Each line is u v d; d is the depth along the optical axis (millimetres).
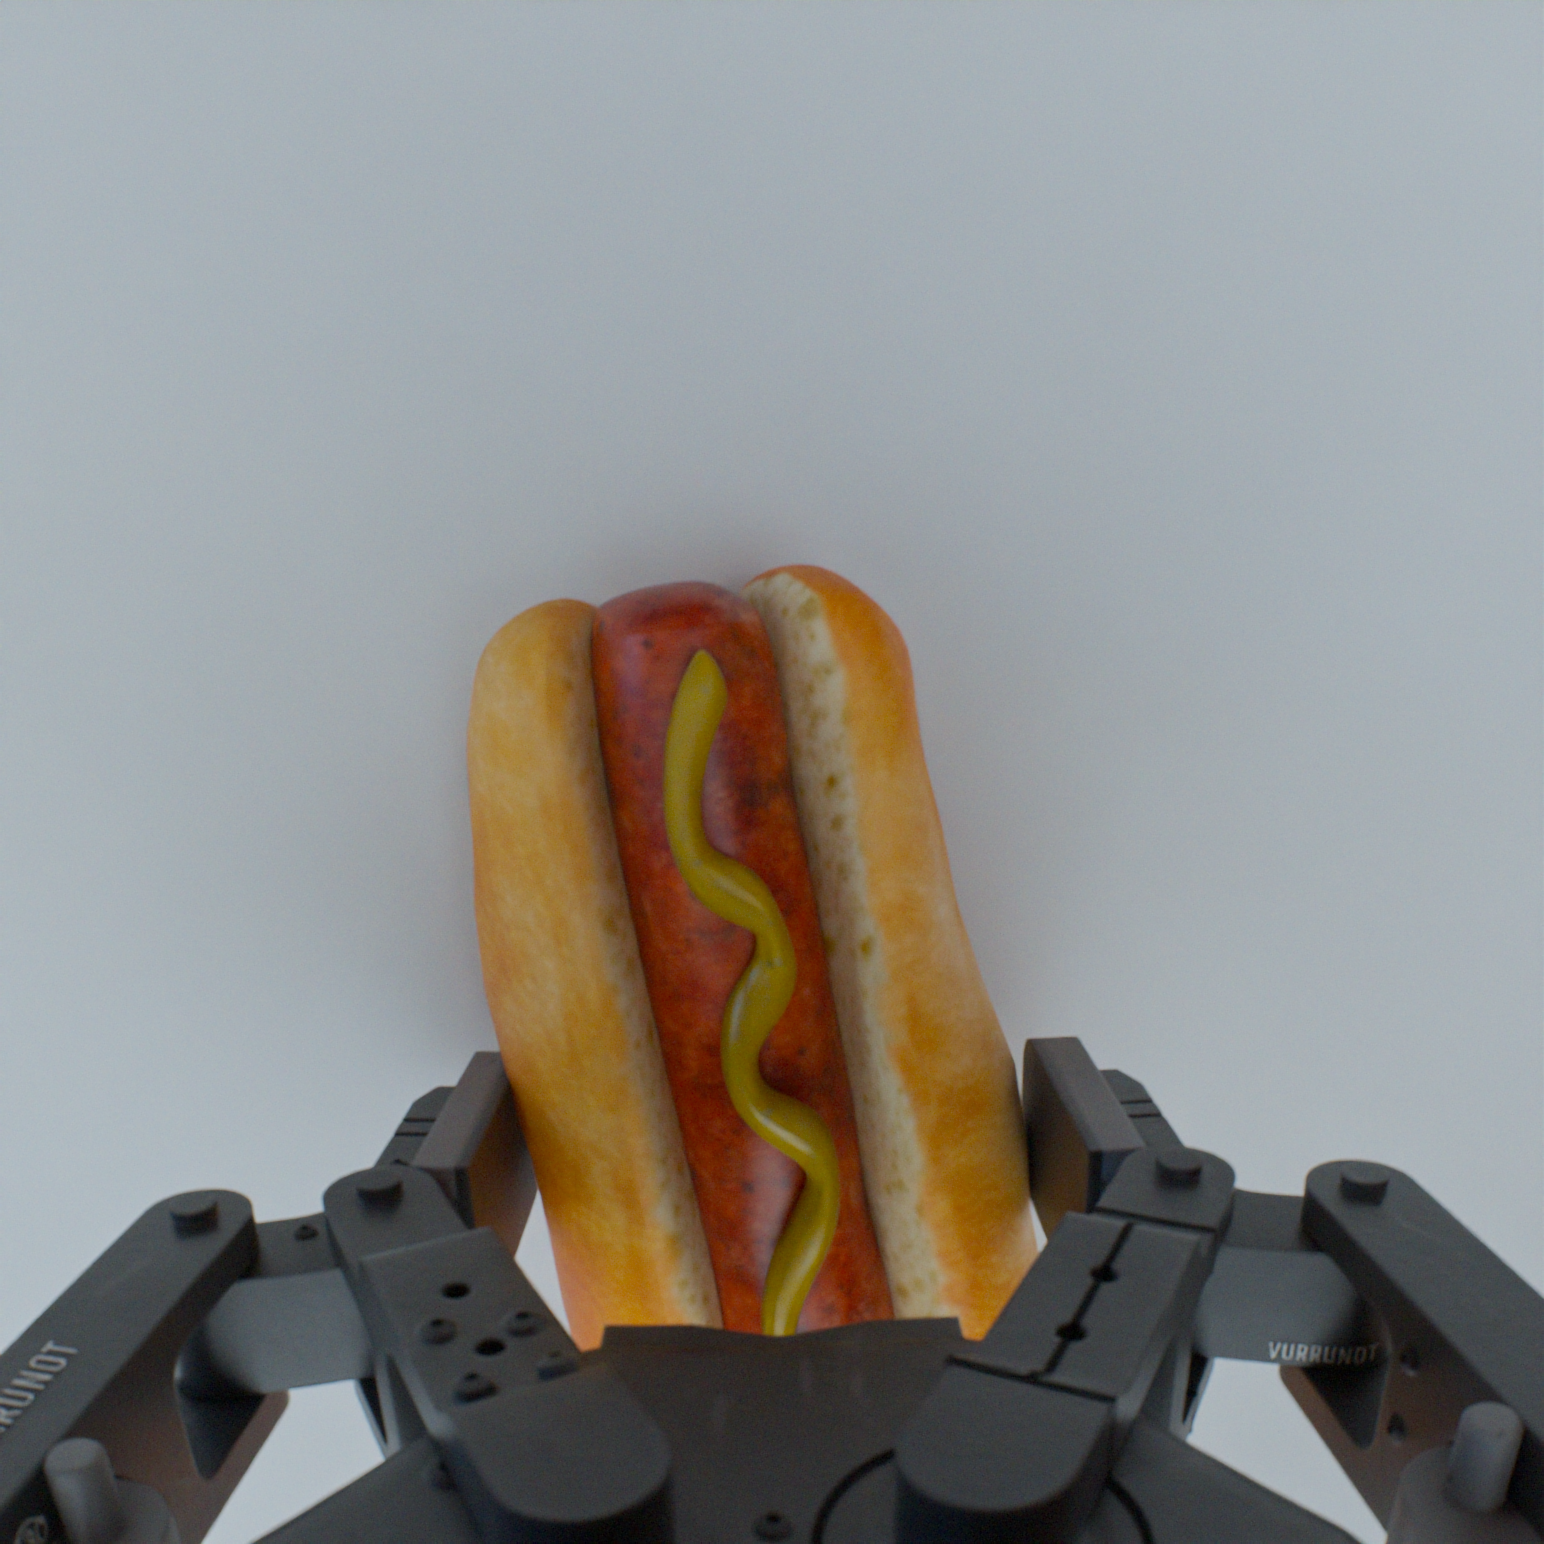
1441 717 210
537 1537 70
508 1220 152
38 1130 170
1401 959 213
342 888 176
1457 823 213
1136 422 193
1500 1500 82
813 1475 85
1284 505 199
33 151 156
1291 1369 122
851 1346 101
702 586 143
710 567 182
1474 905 216
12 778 165
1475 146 201
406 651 175
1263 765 203
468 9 166
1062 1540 73
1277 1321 120
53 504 162
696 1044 147
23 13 153
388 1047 180
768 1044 145
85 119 157
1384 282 199
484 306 172
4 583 162
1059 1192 148
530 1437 78
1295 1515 77
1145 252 190
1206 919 204
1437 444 205
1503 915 217
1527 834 217
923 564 188
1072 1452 75
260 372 166
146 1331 99
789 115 177
